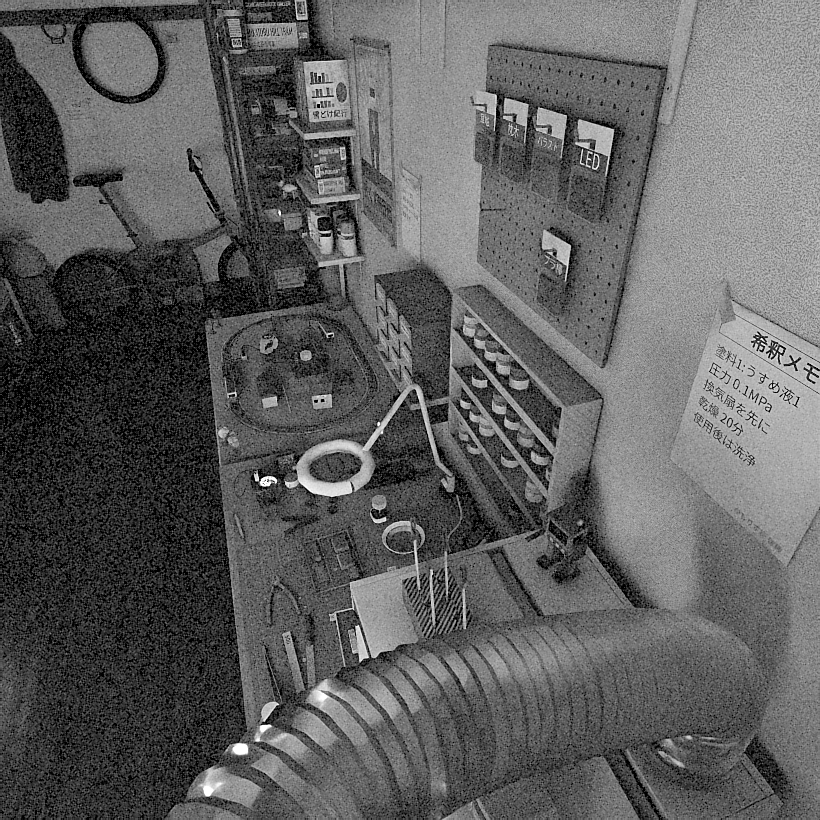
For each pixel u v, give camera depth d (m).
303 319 2.342
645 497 0.786
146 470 2.662
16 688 1.818
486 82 0.940
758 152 0.520
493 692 0.364
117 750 1.664
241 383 1.961
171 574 2.177
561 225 0.819
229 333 2.254
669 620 0.486
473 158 1.080
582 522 0.797
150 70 3.409
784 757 0.636
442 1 1.057
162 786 1.586
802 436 0.534
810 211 0.485
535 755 0.372
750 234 0.546
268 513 1.404
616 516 0.864
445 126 1.172
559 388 0.849
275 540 1.362
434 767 0.326
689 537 0.716
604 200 0.717
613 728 0.402
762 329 0.552
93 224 3.764
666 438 0.721
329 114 1.835
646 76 0.608
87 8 3.150
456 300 1.149
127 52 3.326
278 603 1.220
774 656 0.622
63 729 1.713
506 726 0.357
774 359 0.546
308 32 2.020
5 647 1.936
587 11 0.698
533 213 0.885
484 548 0.901
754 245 0.544
